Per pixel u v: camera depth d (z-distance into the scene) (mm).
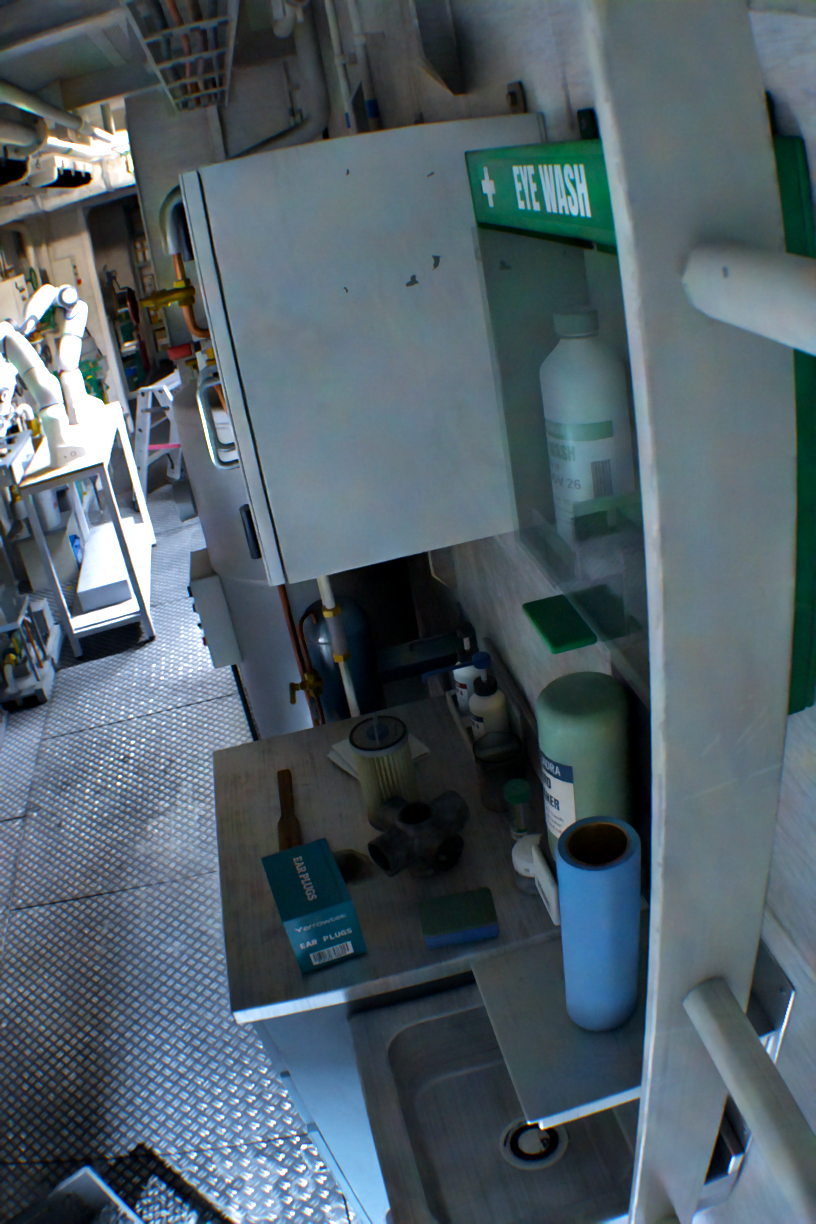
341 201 709
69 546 4697
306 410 784
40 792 3094
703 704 283
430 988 1115
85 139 2910
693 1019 346
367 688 1719
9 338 3411
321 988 1081
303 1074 1154
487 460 839
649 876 924
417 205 723
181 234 696
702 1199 806
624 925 642
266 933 1179
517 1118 1032
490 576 1460
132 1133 1799
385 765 1276
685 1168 450
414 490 837
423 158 705
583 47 580
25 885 2649
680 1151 434
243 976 1114
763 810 312
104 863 2711
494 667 1515
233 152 2749
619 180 207
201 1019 2119
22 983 2266
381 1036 1055
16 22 1145
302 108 2386
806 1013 605
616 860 618
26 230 6107
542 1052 698
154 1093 1910
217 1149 1753
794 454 250
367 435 806
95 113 2966
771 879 645
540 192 520
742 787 304
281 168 686
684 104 199
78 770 3188
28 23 1153
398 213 723
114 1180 1671
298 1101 1206
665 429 239
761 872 328
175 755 3189
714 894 327
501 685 1467
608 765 843
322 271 733
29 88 1991
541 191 518
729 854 318
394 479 829
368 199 713
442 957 1100
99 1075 1964
